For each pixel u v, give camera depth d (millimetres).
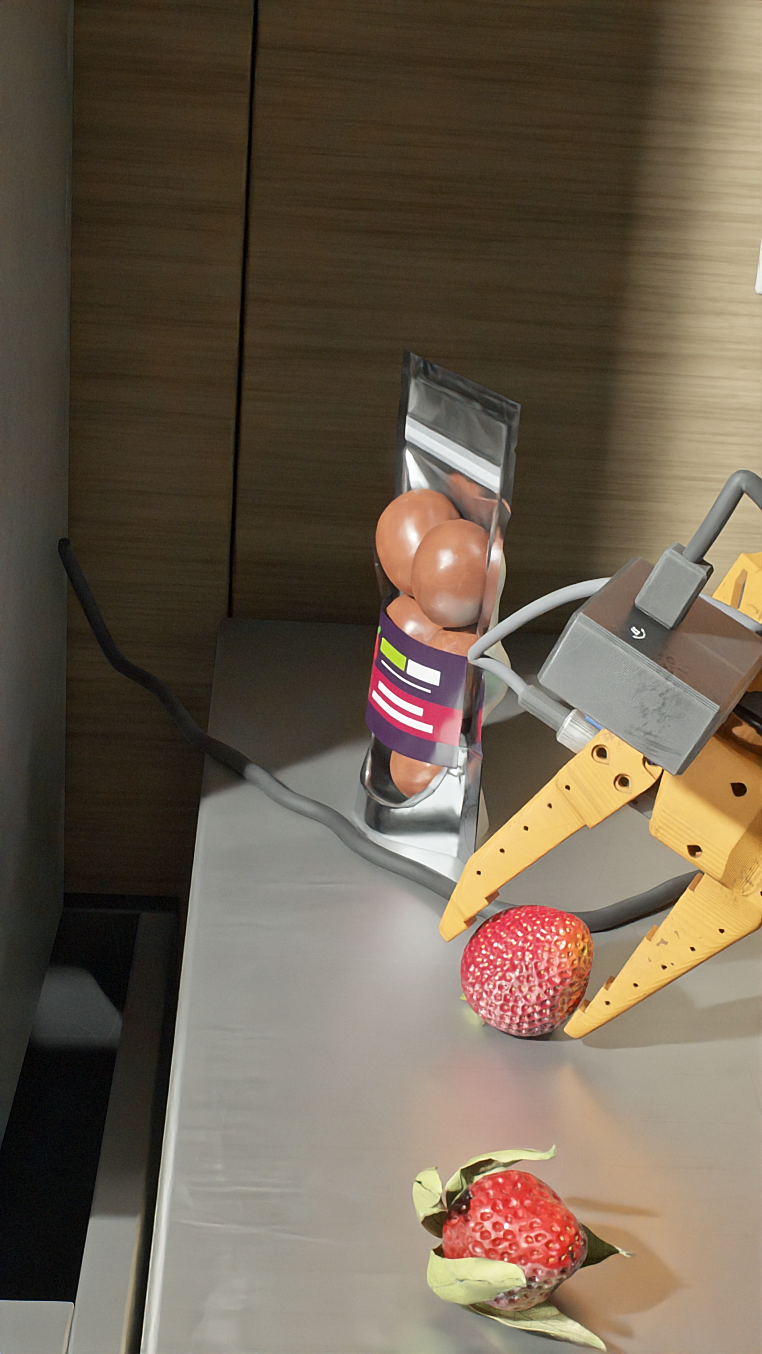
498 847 492
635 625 407
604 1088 483
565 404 849
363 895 586
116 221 808
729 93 804
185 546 863
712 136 810
